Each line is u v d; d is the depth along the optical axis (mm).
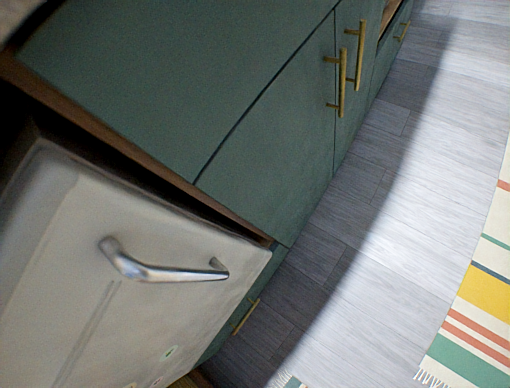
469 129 709
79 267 115
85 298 128
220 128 184
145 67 105
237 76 166
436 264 611
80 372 151
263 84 199
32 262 89
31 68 65
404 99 861
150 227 156
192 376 599
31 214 81
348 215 786
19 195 79
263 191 321
